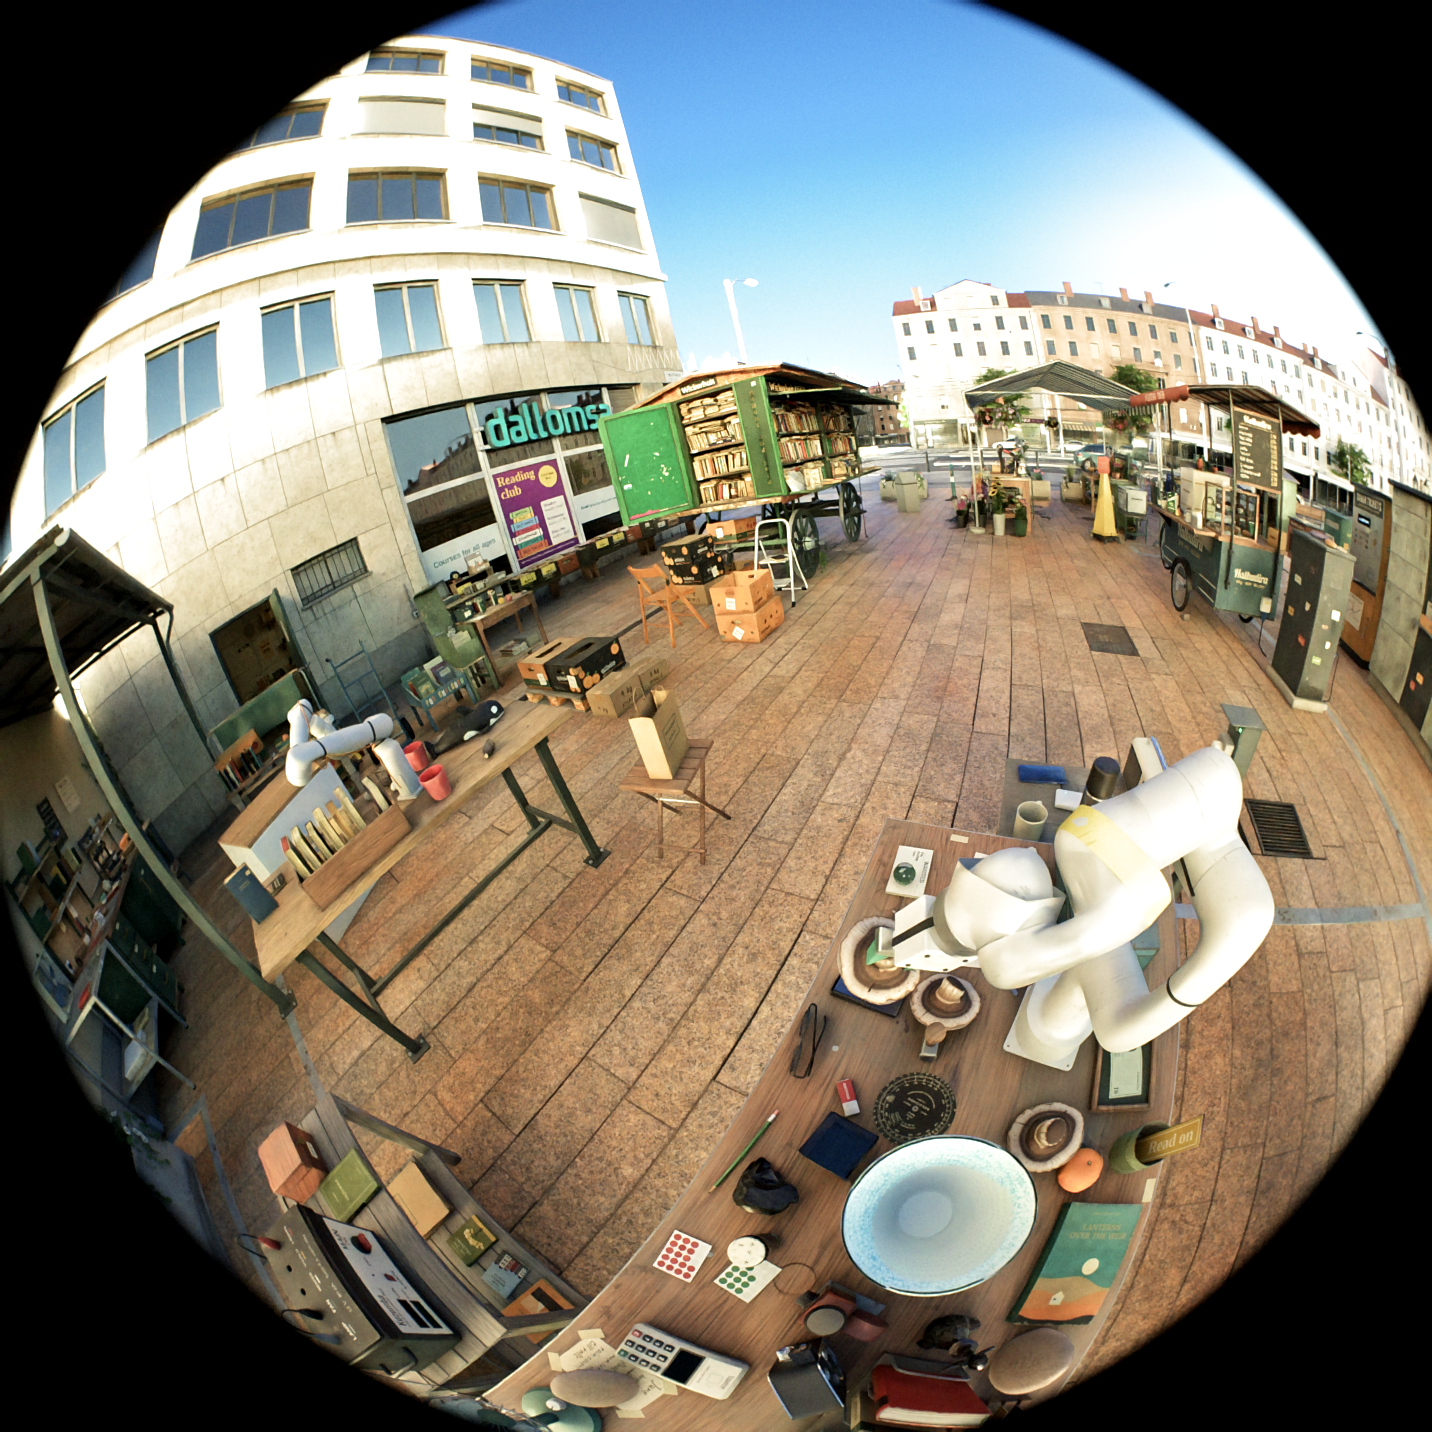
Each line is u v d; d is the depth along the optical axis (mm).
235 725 2453
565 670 3493
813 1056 595
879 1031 626
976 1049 545
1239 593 2117
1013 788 1164
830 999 700
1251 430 1413
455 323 5317
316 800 1900
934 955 393
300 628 4599
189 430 2212
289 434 3691
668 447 4783
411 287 4404
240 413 2860
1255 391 1247
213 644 3422
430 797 1492
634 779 1880
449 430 6252
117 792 684
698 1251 346
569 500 8717
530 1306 389
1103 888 272
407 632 6149
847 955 518
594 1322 221
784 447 4608
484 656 4359
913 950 404
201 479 2681
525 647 4886
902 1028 619
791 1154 476
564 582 8741
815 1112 530
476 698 4338
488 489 7118
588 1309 243
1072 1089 420
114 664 1965
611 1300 263
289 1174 310
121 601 1244
